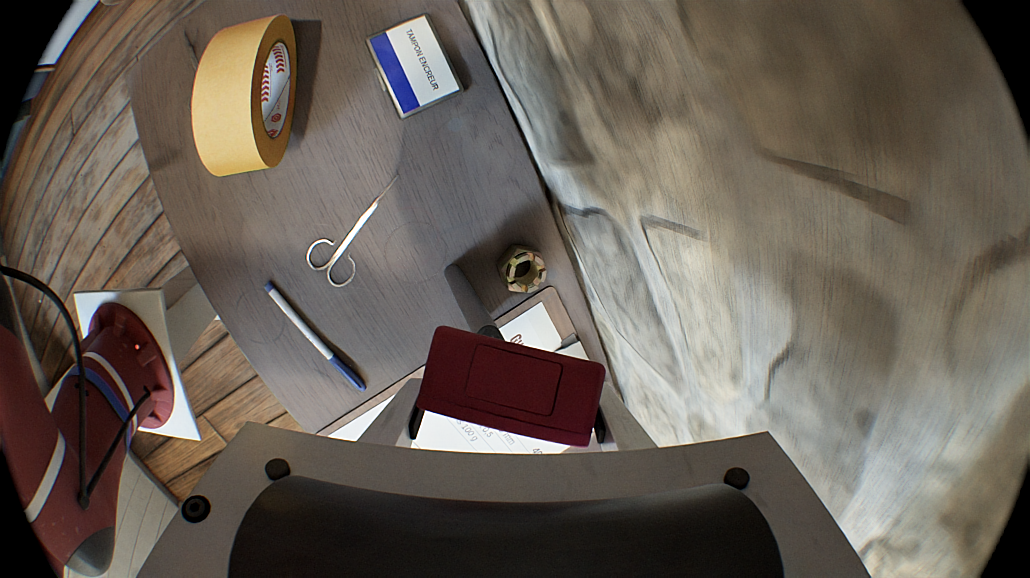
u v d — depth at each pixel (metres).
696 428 0.325
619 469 0.074
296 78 0.257
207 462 1.097
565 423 0.127
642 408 0.462
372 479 0.068
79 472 0.103
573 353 0.435
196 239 0.271
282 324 0.333
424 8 0.269
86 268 0.652
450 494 0.066
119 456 0.209
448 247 0.364
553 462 0.077
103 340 0.253
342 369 0.360
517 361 0.132
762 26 0.082
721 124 0.138
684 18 0.112
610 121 0.220
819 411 0.146
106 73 0.429
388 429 0.114
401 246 0.349
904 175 0.062
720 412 0.267
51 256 0.512
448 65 0.286
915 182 0.058
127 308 0.298
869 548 0.106
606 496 0.066
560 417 0.128
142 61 0.163
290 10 0.223
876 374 0.101
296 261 0.319
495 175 0.353
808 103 0.088
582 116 0.247
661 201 0.218
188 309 0.496
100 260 0.685
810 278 0.129
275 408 1.139
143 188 0.710
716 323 0.220
